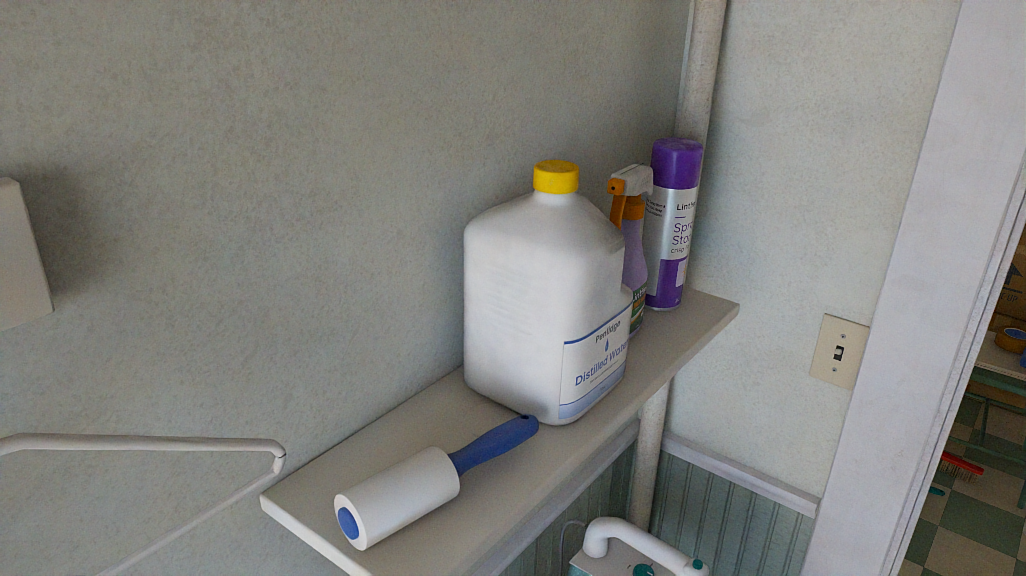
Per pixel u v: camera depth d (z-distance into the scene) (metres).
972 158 0.939
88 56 0.474
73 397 0.533
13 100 0.448
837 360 1.154
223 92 0.556
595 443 0.798
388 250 0.749
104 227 0.515
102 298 0.529
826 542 1.262
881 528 1.190
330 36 0.617
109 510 0.584
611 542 1.184
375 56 0.662
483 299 0.792
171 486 0.624
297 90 0.607
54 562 0.559
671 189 0.968
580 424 0.812
